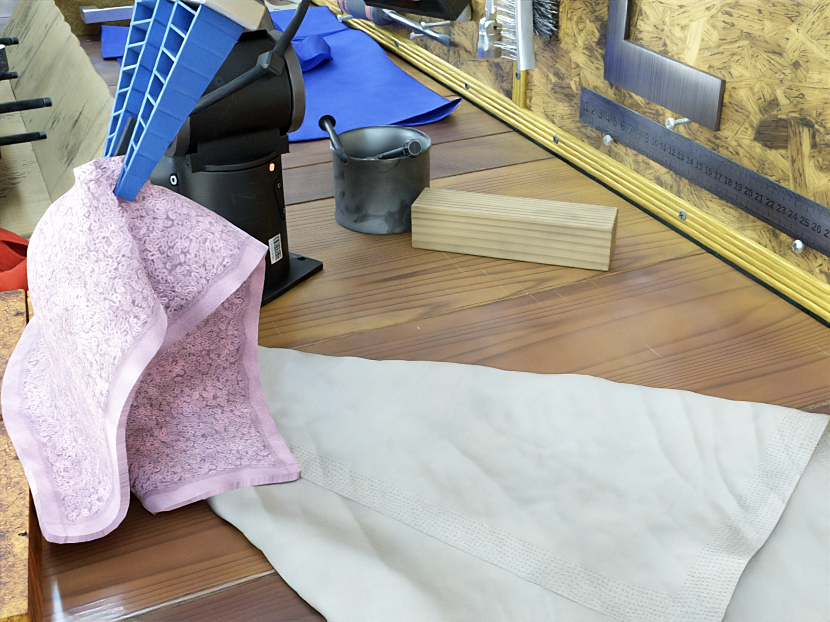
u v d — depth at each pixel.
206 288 0.441
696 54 0.672
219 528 0.459
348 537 0.433
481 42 0.900
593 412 0.514
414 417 0.523
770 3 0.602
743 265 0.669
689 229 0.713
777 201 0.629
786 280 0.635
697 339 0.598
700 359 0.579
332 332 0.608
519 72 0.885
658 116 0.723
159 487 0.460
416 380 0.538
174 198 0.437
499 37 0.898
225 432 0.497
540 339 0.599
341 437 0.513
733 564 0.418
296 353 0.566
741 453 0.496
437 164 0.843
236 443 0.493
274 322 0.619
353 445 0.508
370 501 0.469
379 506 0.465
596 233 0.662
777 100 0.614
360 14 1.124
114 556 0.444
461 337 0.602
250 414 0.512
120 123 0.422
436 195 0.705
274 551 0.430
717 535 0.440
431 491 0.476
